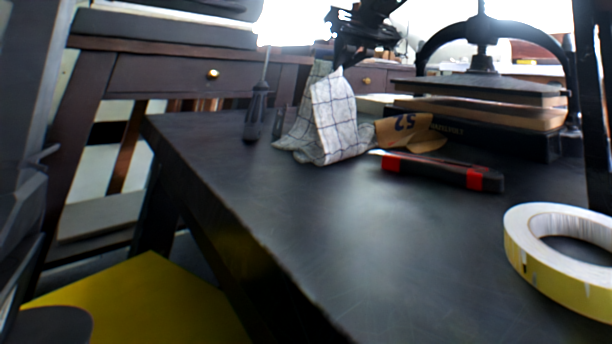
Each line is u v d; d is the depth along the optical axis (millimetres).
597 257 229
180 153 419
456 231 254
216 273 344
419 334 151
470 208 300
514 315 168
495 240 244
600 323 166
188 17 853
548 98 552
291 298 182
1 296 164
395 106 743
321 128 421
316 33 5103
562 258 195
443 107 656
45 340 197
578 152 532
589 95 304
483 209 300
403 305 170
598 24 517
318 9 5194
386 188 338
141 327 296
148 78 761
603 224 247
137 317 307
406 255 216
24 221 186
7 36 189
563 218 261
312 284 182
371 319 159
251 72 956
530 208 269
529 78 1854
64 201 631
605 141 286
